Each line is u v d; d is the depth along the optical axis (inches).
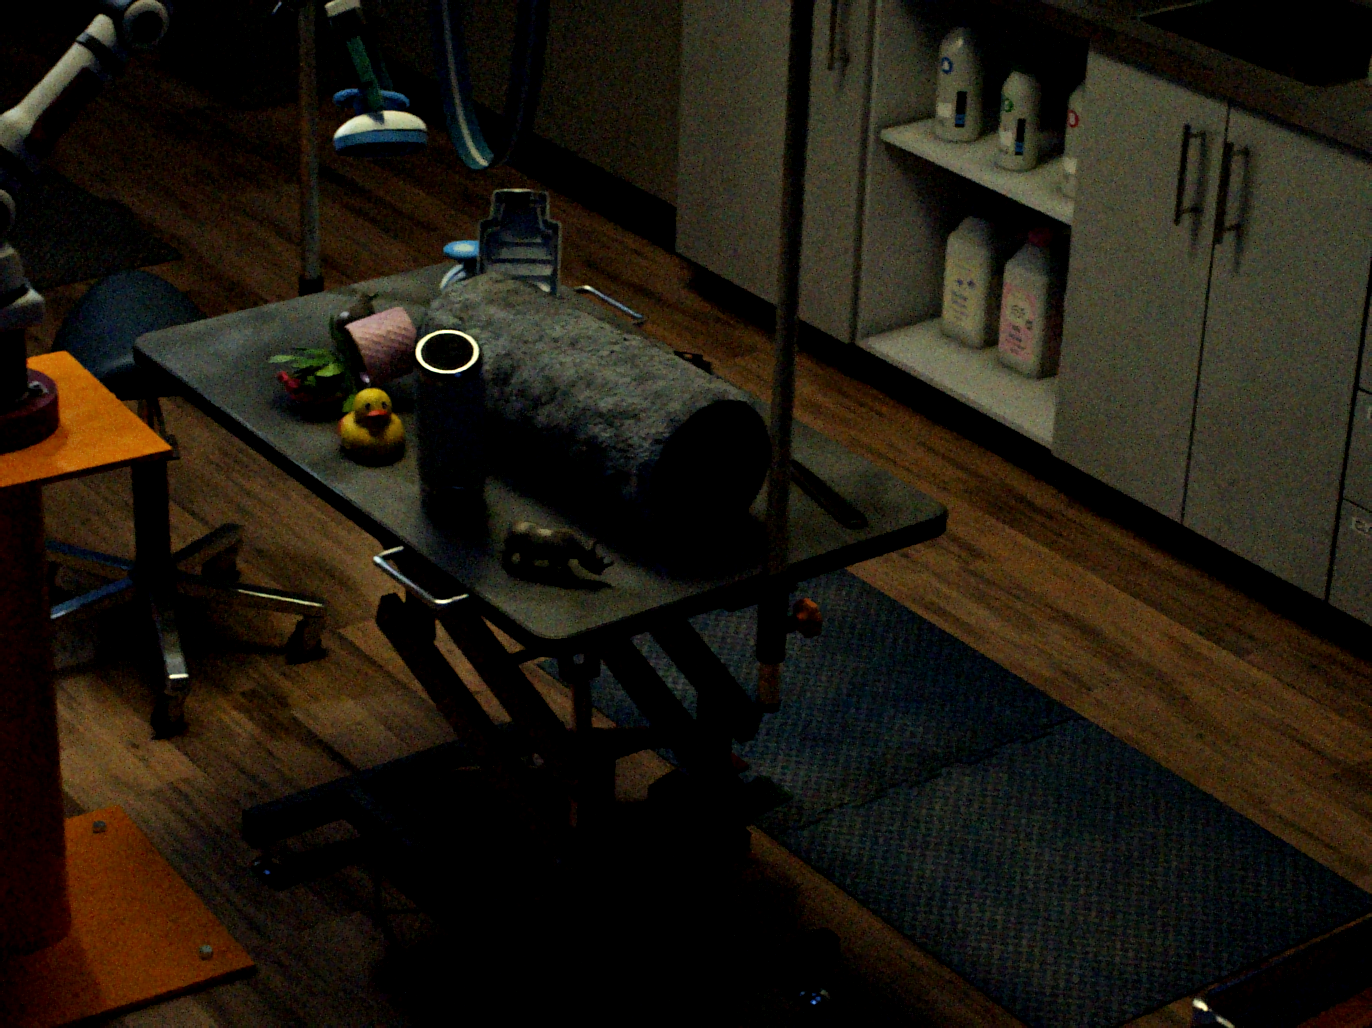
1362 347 191.10
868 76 223.26
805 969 163.79
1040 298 223.77
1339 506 195.87
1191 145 198.20
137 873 173.44
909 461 224.37
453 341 143.10
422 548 145.60
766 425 158.71
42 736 161.64
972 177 218.01
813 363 239.10
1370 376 190.72
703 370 159.05
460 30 157.15
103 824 177.02
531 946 162.75
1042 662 198.93
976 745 188.81
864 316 231.49
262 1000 164.19
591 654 159.89
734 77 235.37
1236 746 190.45
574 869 154.10
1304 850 180.32
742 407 144.91
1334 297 191.51
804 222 232.80
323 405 159.14
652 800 174.53
